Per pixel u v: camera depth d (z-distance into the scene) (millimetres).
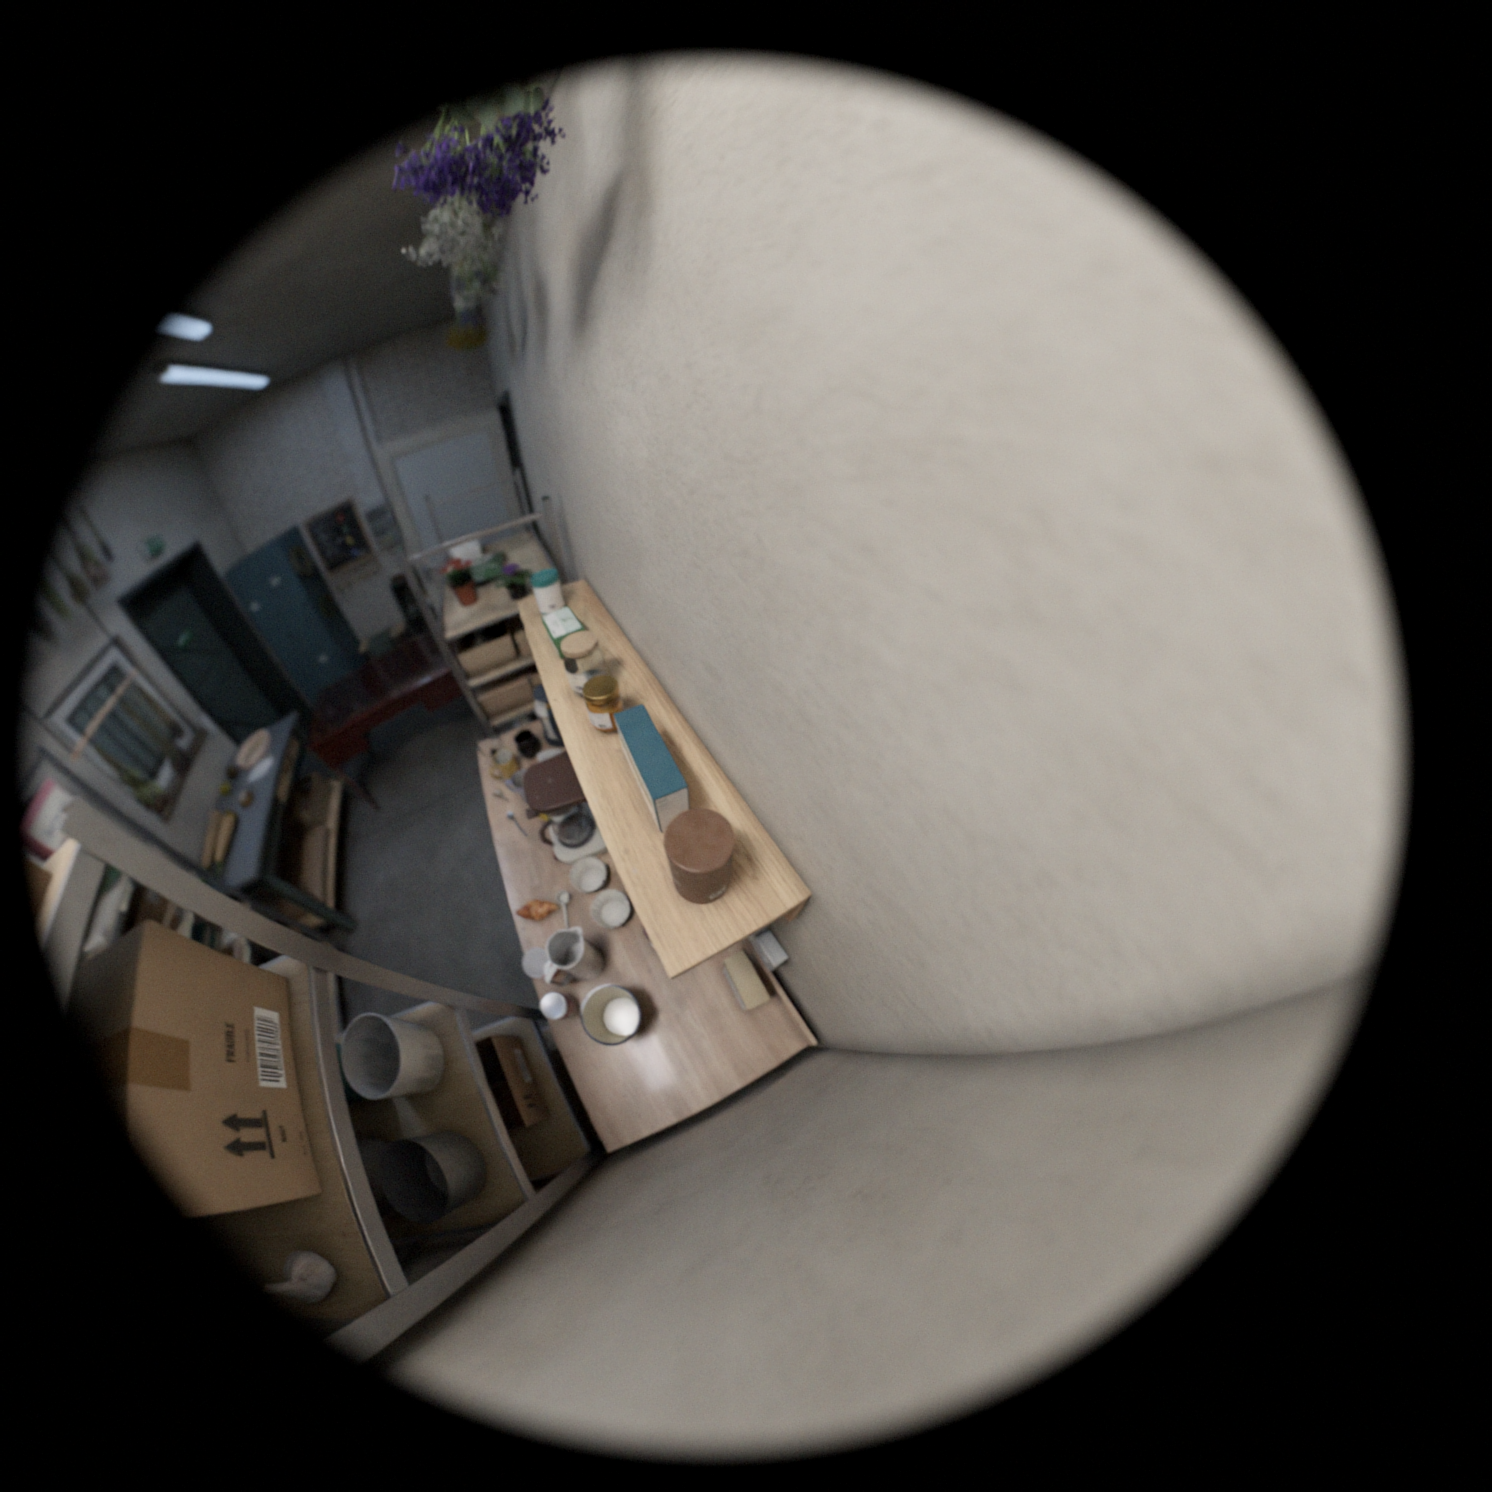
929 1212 130
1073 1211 64
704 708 652
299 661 2288
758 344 208
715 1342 79
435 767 2507
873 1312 71
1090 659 135
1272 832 62
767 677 430
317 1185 129
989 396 115
